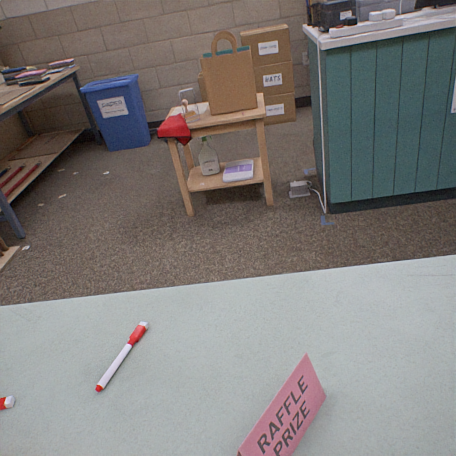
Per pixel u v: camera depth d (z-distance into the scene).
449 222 1.968
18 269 2.288
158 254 2.171
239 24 3.510
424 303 0.611
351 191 2.095
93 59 3.706
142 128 3.627
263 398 0.523
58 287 2.073
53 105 3.957
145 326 0.662
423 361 0.528
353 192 2.094
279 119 3.593
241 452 0.400
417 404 0.481
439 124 1.880
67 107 3.964
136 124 3.595
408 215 2.077
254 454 0.413
